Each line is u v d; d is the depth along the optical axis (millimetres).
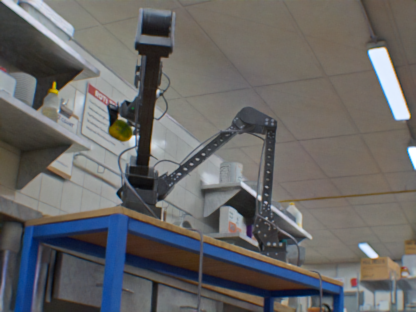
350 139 5899
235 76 4781
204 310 2272
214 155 4474
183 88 5015
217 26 4108
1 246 1457
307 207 8252
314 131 5756
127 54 4516
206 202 4220
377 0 3733
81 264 1684
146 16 1394
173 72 4758
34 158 2553
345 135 5813
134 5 3905
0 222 1496
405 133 5702
